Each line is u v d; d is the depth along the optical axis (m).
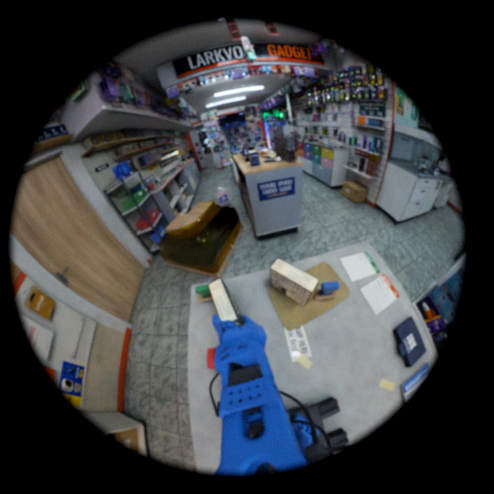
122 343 1.023
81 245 0.913
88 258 0.984
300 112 2.522
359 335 0.205
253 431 0.111
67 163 0.631
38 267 0.382
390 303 0.213
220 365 0.126
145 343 1.106
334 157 1.859
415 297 0.665
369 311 0.229
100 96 0.421
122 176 1.304
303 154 2.799
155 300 1.491
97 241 1.141
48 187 0.482
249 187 1.239
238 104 3.449
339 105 1.253
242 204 2.574
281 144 1.116
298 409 0.142
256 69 0.995
